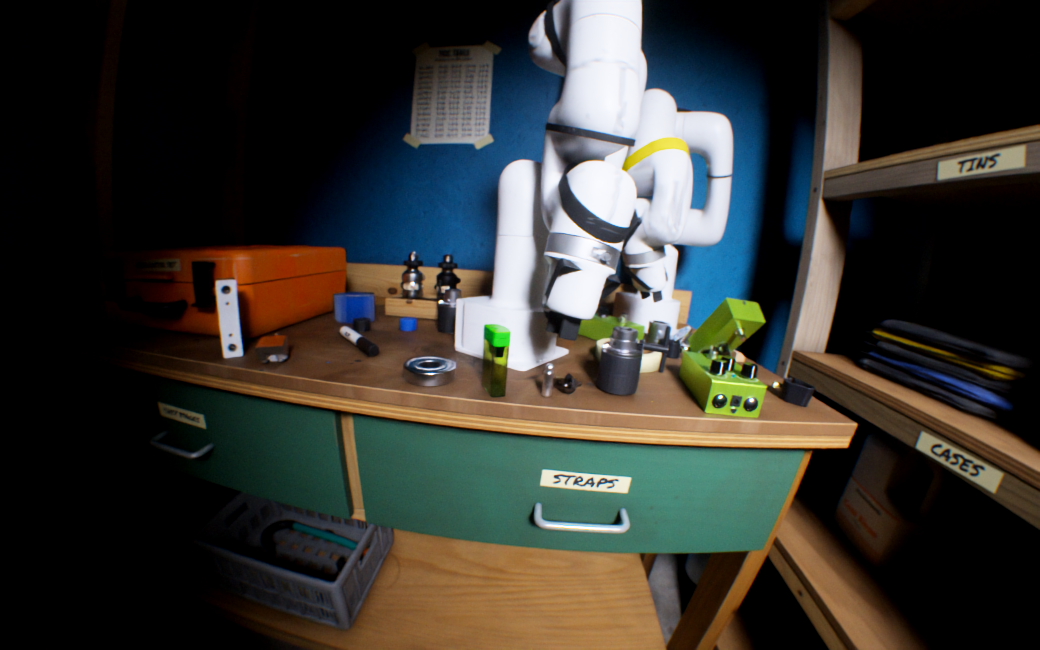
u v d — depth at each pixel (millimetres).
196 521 827
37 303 413
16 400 376
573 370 482
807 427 355
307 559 776
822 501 701
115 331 443
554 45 352
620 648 647
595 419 363
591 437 371
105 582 515
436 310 714
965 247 539
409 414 375
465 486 426
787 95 780
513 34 790
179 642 611
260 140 884
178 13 555
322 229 945
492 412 367
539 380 435
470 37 796
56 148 396
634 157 550
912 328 450
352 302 625
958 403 346
